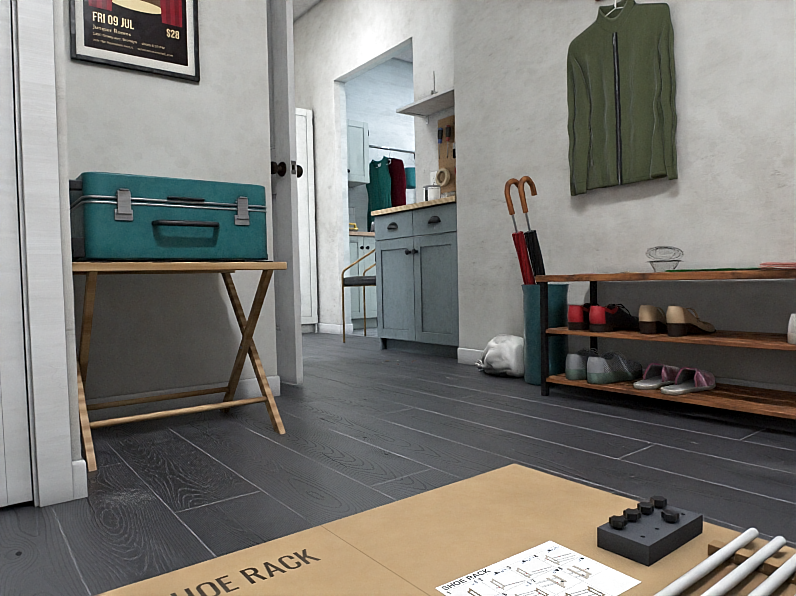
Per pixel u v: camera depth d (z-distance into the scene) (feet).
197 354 6.924
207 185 5.231
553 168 8.376
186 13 6.738
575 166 7.848
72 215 5.136
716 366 6.667
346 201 16.118
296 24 17.322
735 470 4.269
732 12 6.350
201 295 6.942
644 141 7.058
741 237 6.392
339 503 3.841
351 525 3.443
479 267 9.651
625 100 7.279
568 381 6.859
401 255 11.530
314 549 3.141
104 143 6.257
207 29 6.922
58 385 3.911
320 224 16.667
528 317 7.911
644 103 7.040
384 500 3.876
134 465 4.740
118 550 3.210
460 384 8.063
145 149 6.519
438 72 12.399
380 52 14.024
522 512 3.572
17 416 3.821
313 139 16.786
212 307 7.027
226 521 3.584
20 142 3.782
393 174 19.066
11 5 3.774
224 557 3.067
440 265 10.616
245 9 7.209
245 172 7.254
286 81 8.027
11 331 3.794
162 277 6.660
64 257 3.954
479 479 4.181
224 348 7.128
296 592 2.705
